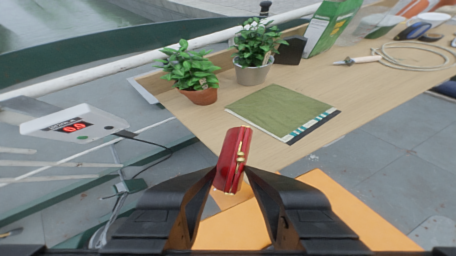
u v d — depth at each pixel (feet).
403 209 2.757
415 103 4.197
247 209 1.009
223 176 0.399
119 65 1.149
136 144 4.148
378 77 1.377
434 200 2.801
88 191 3.452
